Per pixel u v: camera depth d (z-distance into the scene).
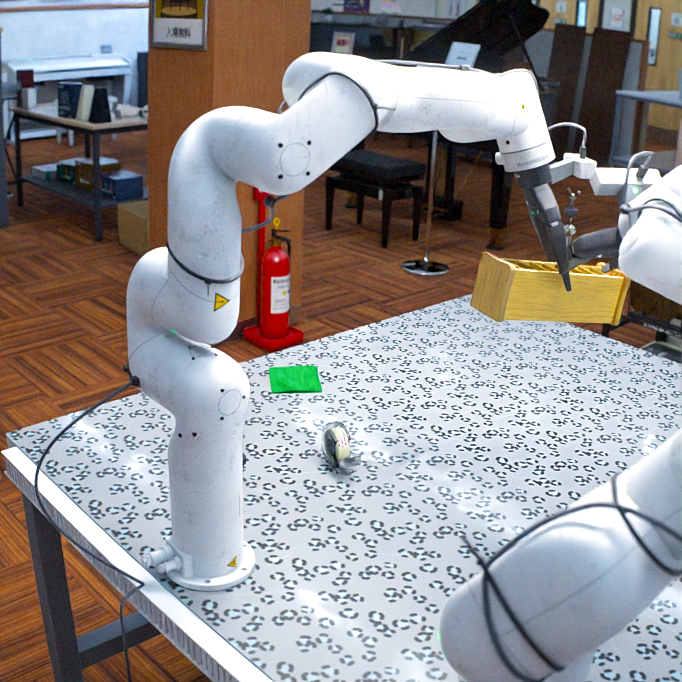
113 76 8.988
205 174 0.965
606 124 8.230
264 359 1.823
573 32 8.318
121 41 9.278
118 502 1.290
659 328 3.373
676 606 1.100
